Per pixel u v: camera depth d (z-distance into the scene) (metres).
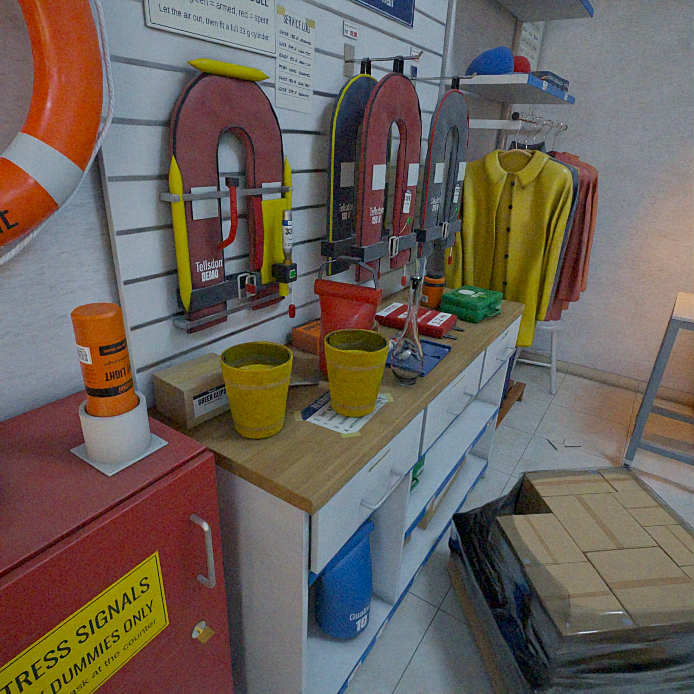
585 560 1.314
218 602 0.927
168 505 0.746
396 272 2.000
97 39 0.741
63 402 0.923
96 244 0.931
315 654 1.392
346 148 1.347
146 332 1.044
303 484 0.886
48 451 0.782
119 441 0.743
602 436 2.726
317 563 0.934
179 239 1.004
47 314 0.888
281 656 1.083
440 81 1.922
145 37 0.878
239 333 1.293
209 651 0.944
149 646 0.793
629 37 2.703
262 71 1.127
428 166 1.605
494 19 2.249
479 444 2.285
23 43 0.751
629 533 1.410
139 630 0.763
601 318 3.243
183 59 0.952
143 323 1.030
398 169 1.451
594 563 1.302
